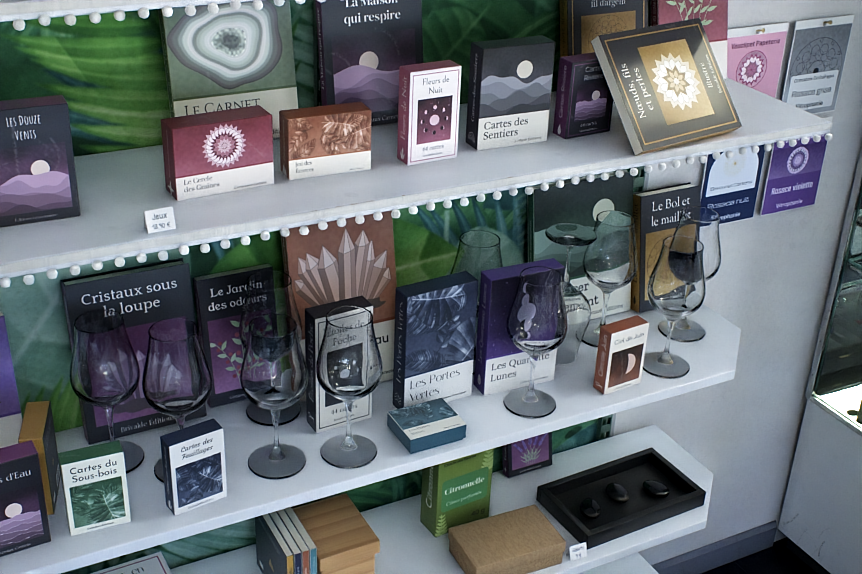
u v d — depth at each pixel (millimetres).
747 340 2282
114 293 1541
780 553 2616
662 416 2259
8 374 1509
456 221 1805
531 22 1710
